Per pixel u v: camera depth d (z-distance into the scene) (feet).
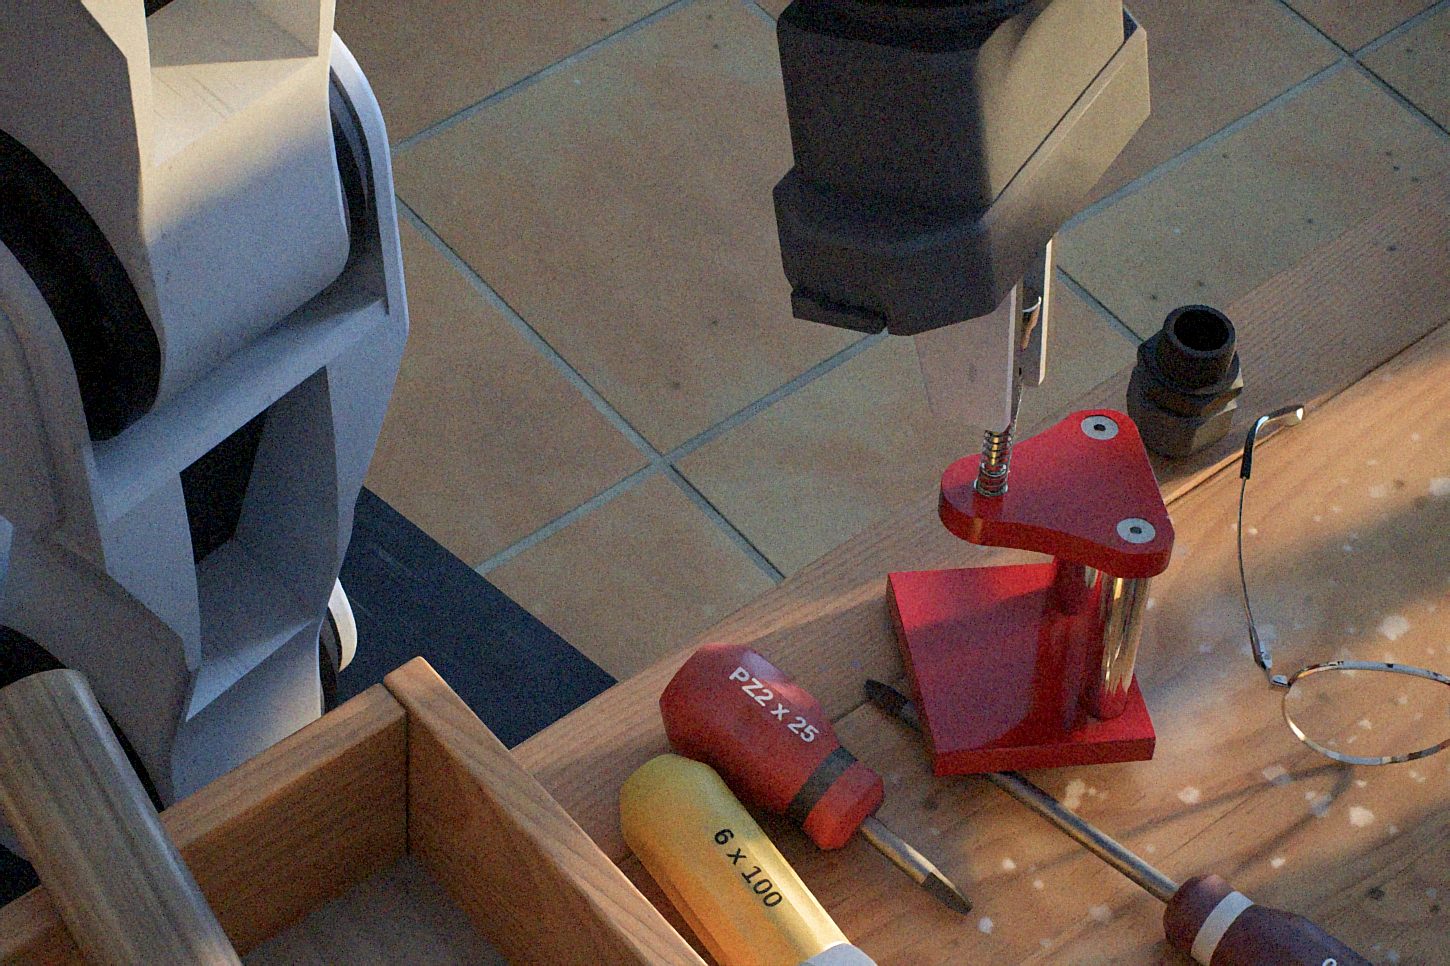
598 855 2.494
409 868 2.723
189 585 4.450
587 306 6.966
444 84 7.338
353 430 4.558
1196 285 7.130
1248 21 7.659
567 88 7.359
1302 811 2.853
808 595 2.958
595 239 7.085
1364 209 7.310
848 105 2.346
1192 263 7.169
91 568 4.353
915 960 2.735
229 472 4.698
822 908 2.674
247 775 2.520
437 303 6.940
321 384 4.461
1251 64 7.570
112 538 4.247
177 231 3.954
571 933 2.528
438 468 6.670
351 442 4.572
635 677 2.890
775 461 6.742
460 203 7.122
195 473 4.582
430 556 5.826
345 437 4.552
